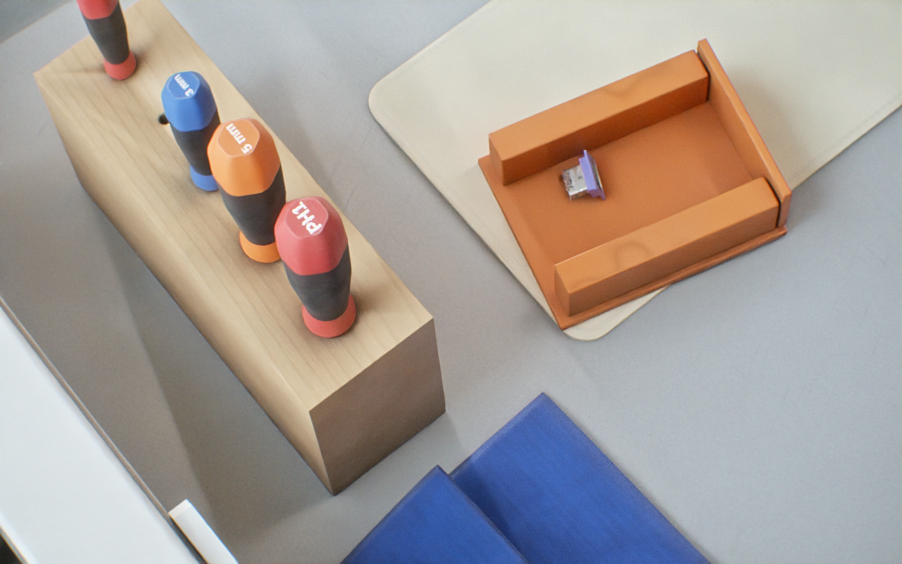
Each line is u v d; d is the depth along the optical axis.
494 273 1.100
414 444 1.069
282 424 1.053
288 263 0.905
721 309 1.088
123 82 1.023
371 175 1.123
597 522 1.044
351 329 0.972
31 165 1.134
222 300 0.980
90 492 0.914
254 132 0.903
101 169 1.030
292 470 1.067
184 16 1.162
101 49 0.998
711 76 1.098
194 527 0.916
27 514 0.912
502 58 1.141
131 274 1.109
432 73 1.139
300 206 0.890
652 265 1.068
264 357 0.970
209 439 1.075
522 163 1.094
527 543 1.043
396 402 1.021
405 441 1.068
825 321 1.083
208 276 0.985
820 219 1.103
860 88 1.125
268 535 1.056
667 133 1.115
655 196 1.103
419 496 1.023
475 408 1.075
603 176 1.108
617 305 1.084
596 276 1.059
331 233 0.890
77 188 1.128
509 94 1.133
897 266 1.092
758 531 1.046
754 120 1.121
